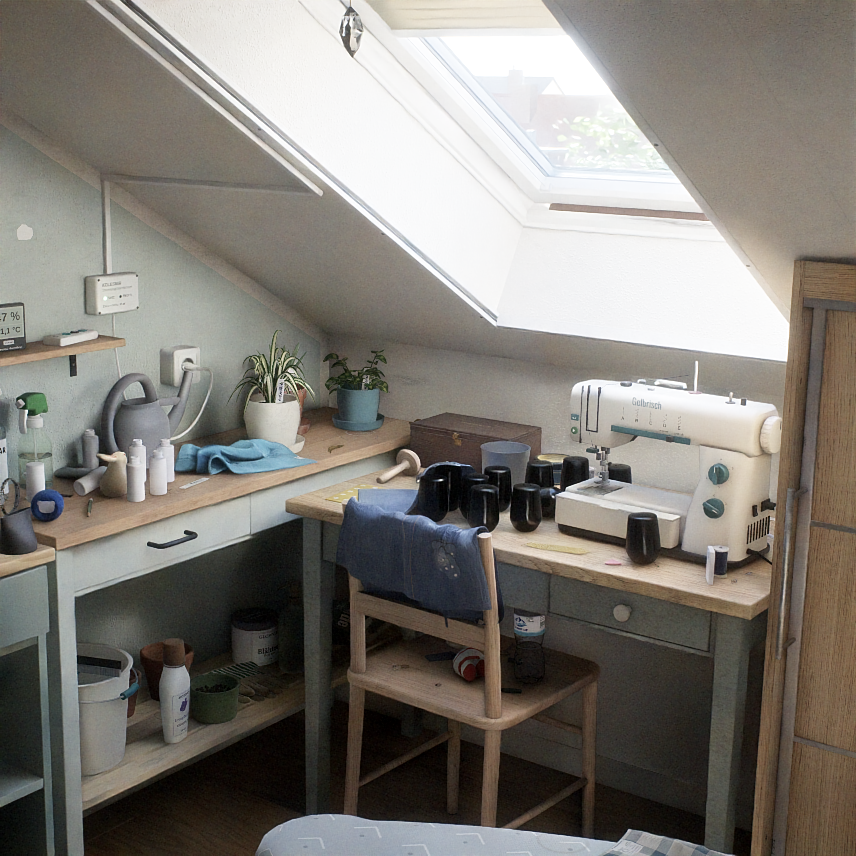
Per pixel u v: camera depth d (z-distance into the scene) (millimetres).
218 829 3225
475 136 3010
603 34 1844
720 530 2661
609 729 3437
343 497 3084
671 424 2715
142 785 3403
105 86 2559
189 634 3467
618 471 3013
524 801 3380
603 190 3098
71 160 2976
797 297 2317
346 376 3515
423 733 3729
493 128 2993
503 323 3198
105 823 3241
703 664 3262
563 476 3088
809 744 2489
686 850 1388
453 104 2895
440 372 3548
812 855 2523
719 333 2942
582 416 2839
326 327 3681
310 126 2648
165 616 3391
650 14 1763
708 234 3015
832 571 2414
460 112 2920
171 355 3234
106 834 3194
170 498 2877
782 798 2532
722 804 2613
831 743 2467
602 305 3105
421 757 3594
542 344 3232
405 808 3336
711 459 2670
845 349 2338
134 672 2989
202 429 3402
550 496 2939
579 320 3121
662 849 1393
